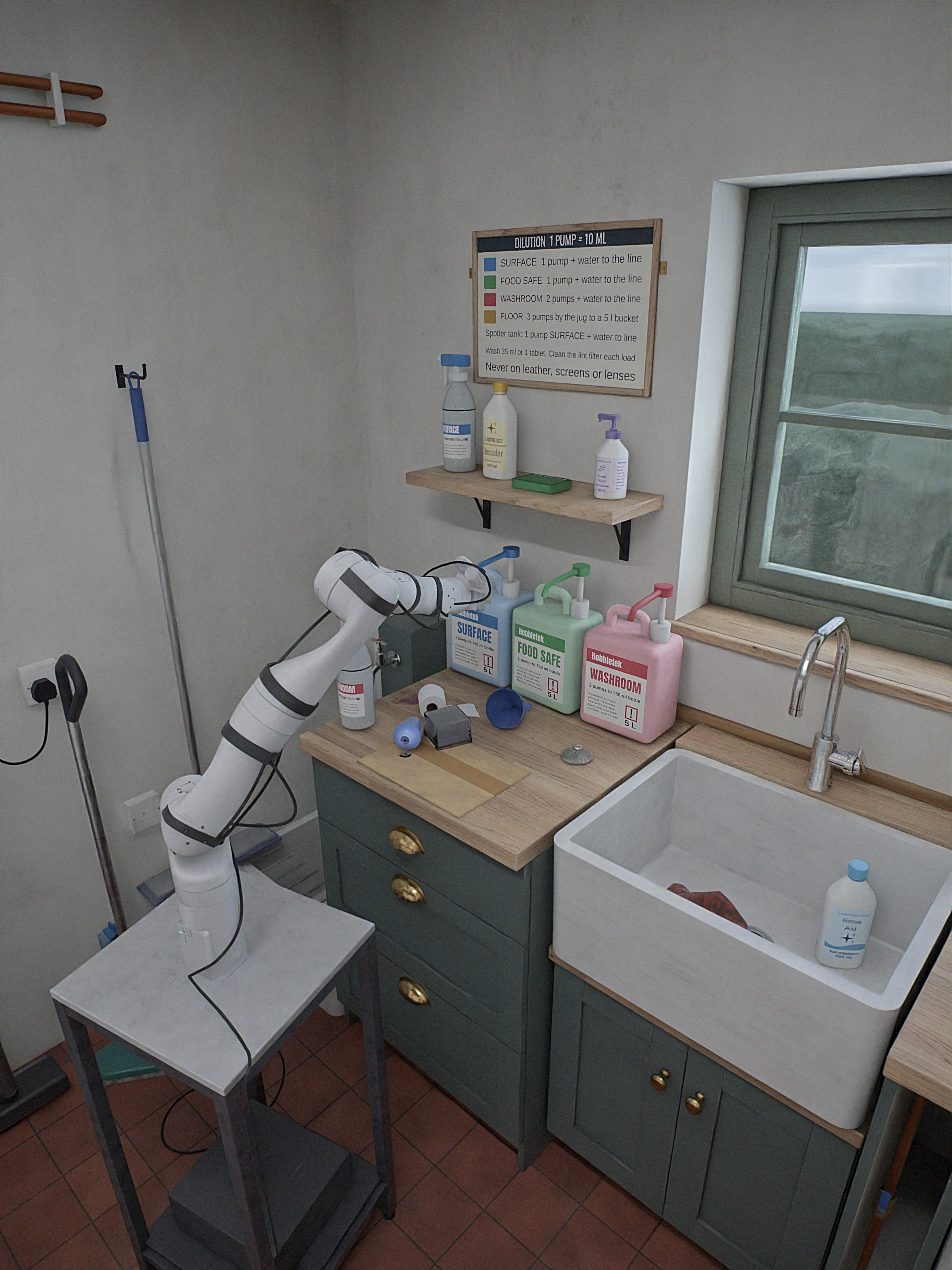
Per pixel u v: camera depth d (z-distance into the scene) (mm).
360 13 1902
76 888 2046
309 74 1933
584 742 1765
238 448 2067
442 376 2072
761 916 1587
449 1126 1909
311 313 2120
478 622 1978
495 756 1707
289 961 1320
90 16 1557
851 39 1257
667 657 1695
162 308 1828
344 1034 2157
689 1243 1654
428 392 2121
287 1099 1976
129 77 1642
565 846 1431
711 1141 1445
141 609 1985
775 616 1809
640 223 1581
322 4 1907
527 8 1613
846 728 1614
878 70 1246
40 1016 2059
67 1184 1767
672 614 1815
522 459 1975
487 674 2012
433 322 2038
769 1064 1251
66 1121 1911
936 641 1589
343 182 2084
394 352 2163
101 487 1834
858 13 1239
